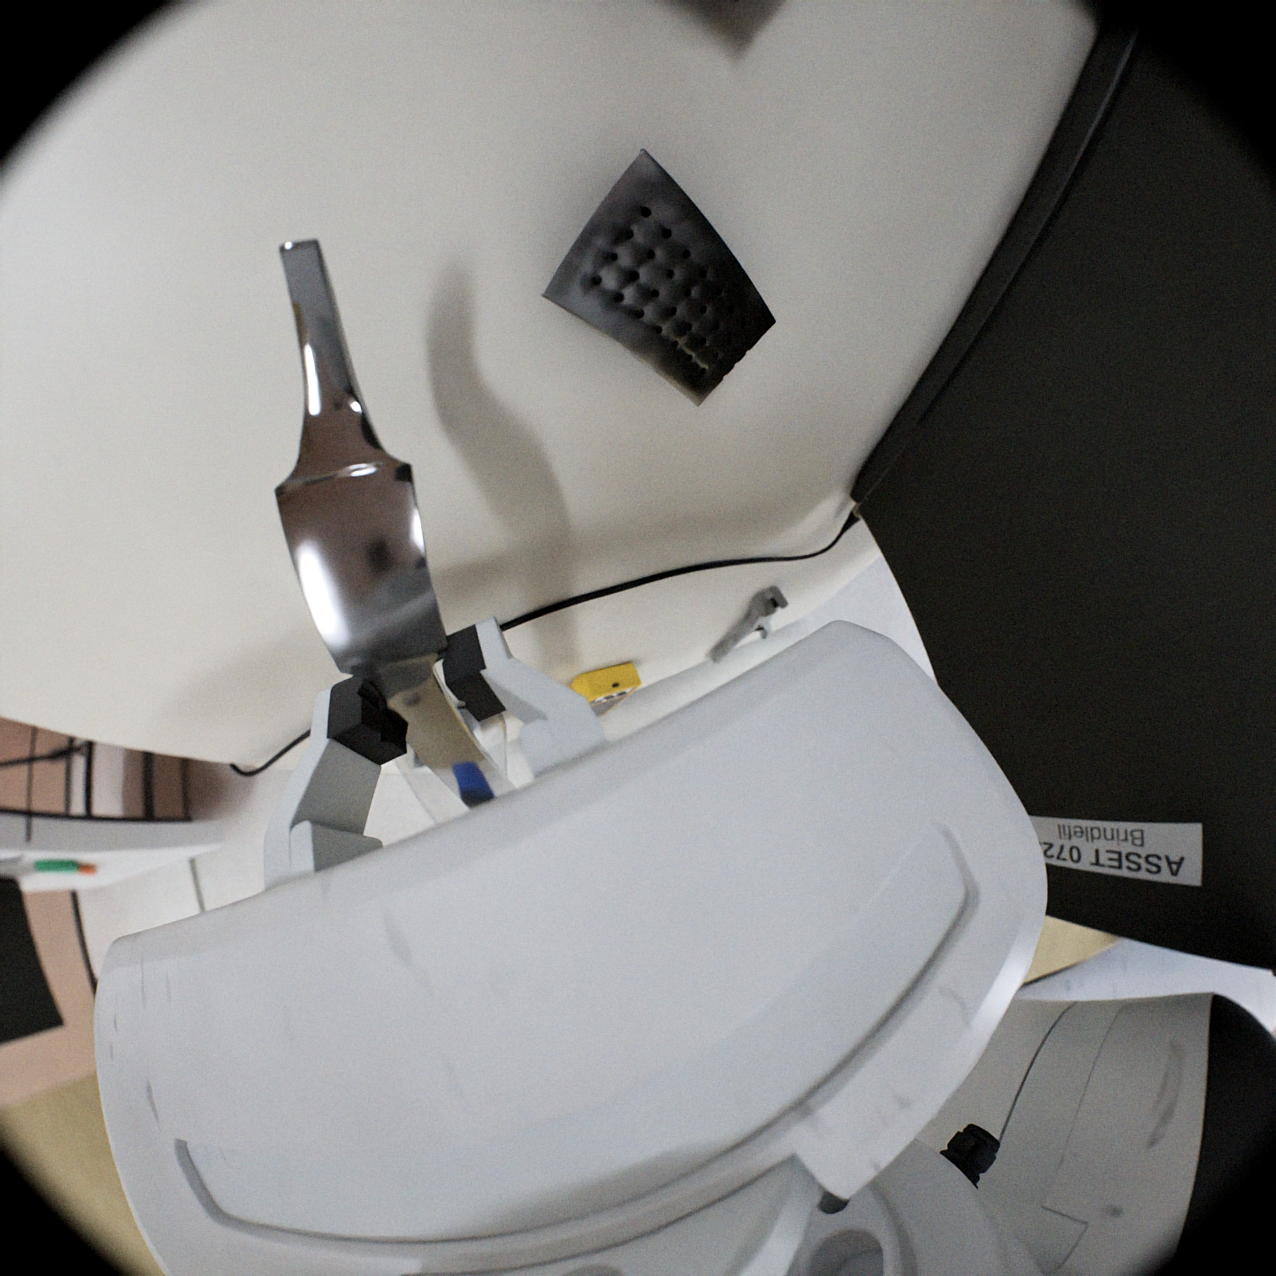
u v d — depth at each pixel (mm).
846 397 95
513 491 86
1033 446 54
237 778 351
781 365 75
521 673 58
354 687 55
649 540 142
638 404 76
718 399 82
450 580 106
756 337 56
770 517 167
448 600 115
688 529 147
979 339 54
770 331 63
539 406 65
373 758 59
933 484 103
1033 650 73
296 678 100
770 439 107
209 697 73
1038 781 71
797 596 386
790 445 114
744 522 161
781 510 164
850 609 636
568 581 144
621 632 234
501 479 80
